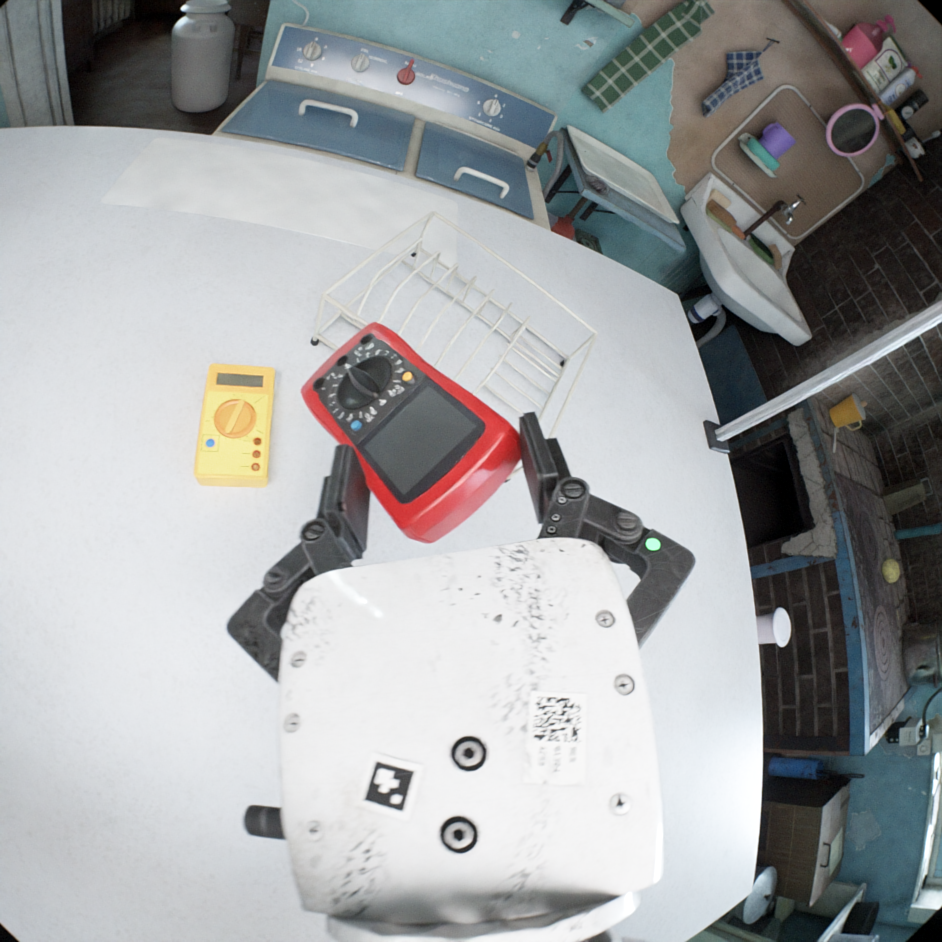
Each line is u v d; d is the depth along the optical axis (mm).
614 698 85
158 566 324
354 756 81
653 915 355
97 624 280
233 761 289
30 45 458
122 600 298
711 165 1012
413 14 675
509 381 542
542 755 77
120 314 379
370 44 708
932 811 745
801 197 949
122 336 374
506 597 108
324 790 76
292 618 114
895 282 859
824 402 1305
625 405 656
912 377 1067
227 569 351
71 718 237
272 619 134
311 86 756
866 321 975
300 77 731
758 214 1120
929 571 1169
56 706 234
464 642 99
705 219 1059
